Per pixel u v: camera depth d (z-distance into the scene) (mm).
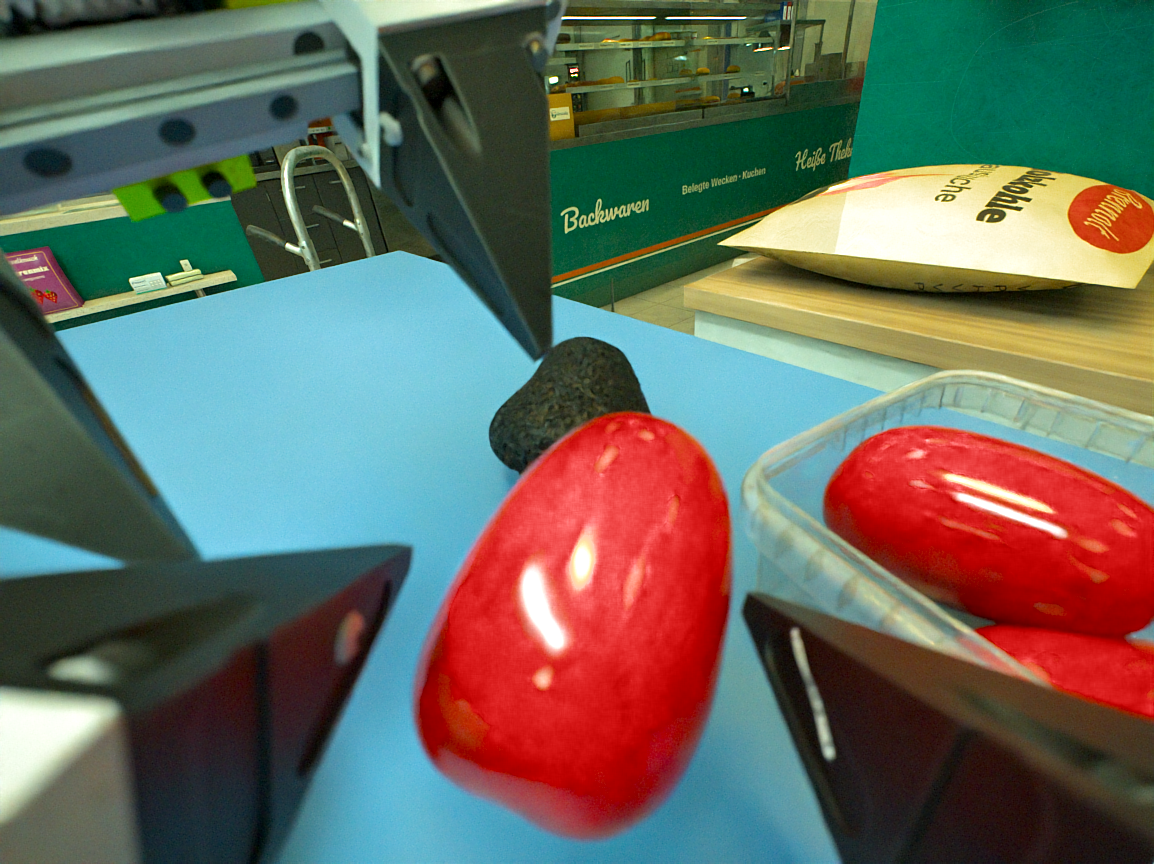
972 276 543
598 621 72
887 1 756
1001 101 704
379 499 283
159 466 342
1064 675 110
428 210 111
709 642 80
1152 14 578
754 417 314
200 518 286
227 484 314
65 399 71
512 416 246
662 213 3024
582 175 2582
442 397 386
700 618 79
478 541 92
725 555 89
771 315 668
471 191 100
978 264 529
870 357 607
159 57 85
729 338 765
